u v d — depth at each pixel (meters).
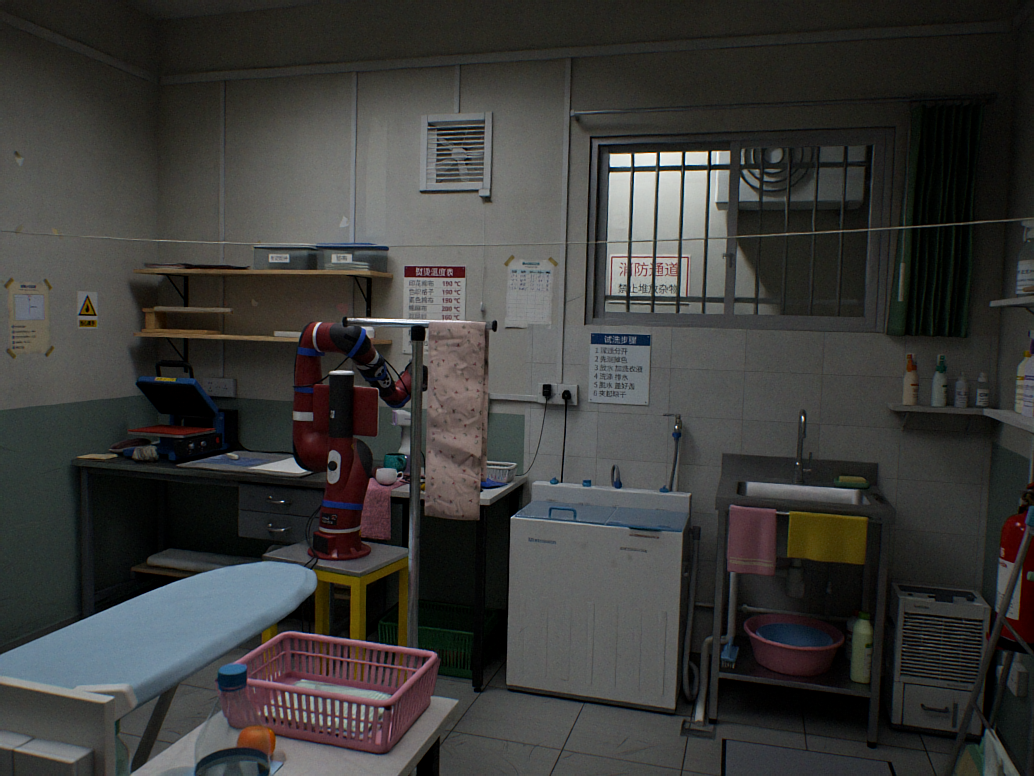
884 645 3.373
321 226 3.973
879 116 3.271
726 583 3.536
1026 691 2.668
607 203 3.655
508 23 3.664
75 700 0.985
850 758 2.861
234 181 4.091
